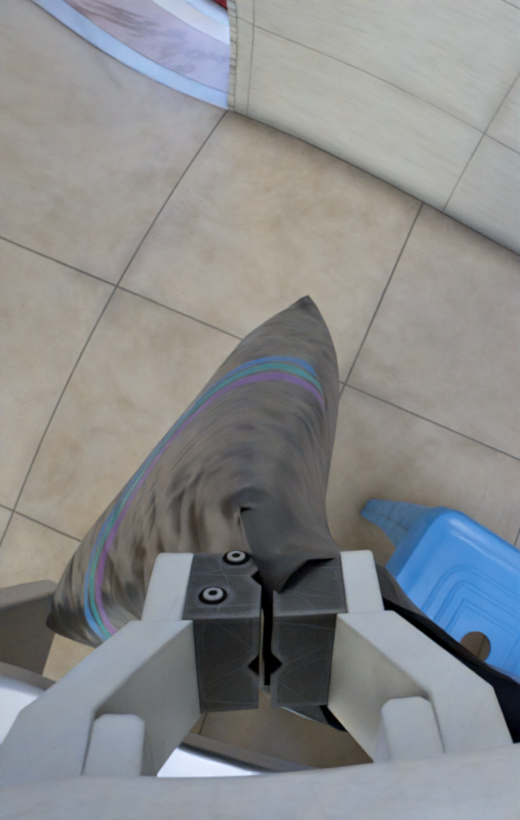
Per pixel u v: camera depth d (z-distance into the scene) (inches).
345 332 42.67
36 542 33.93
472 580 25.87
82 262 36.46
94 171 37.08
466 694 2.88
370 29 31.41
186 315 38.87
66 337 35.77
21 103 36.00
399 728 2.64
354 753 39.78
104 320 36.83
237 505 4.13
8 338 34.24
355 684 3.29
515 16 28.43
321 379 9.40
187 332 38.79
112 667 2.57
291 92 38.12
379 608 3.37
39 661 19.84
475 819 2.01
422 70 33.79
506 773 2.22
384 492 42.41
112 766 2.11
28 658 18.29
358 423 42.28
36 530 34.00
